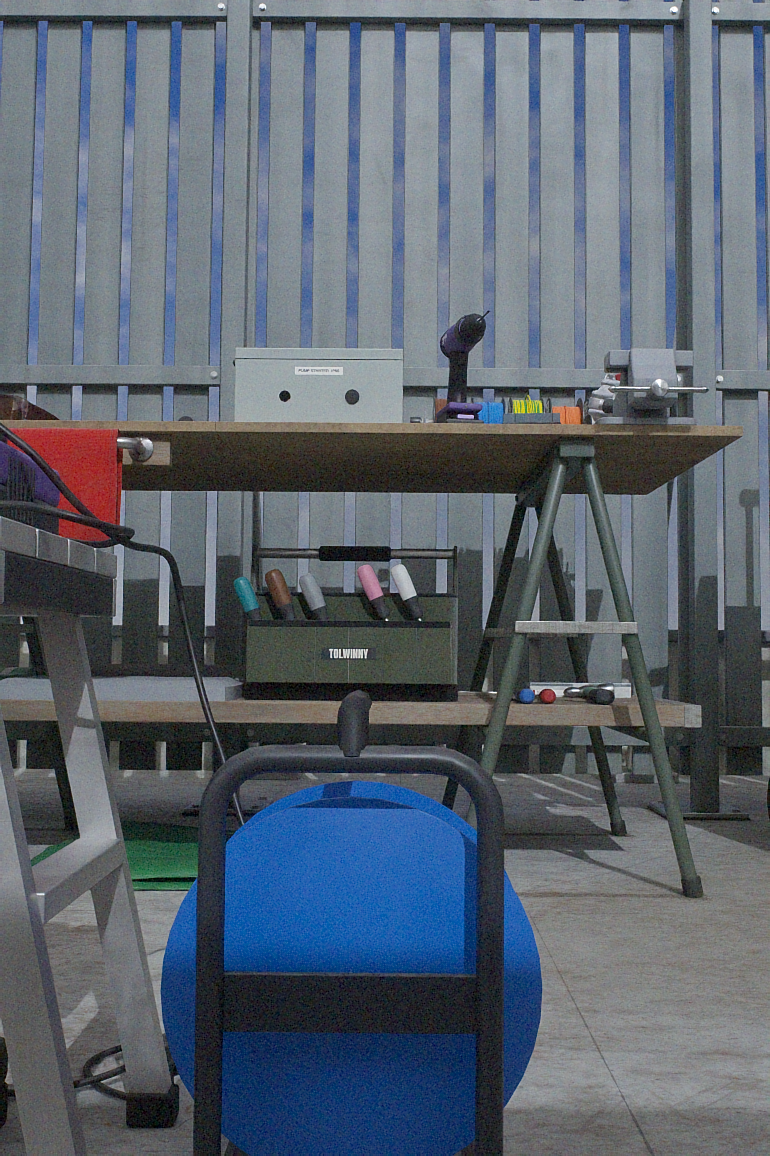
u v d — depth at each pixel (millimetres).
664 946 1627
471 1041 811
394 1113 808
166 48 3077
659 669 2971
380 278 3036
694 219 2951
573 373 2989
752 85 3066
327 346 3026
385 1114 808
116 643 3938
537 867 2214
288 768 783
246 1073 810
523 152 3056
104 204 3051
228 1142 940
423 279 3036
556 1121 1018
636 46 3073
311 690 2154
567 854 2358
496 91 3067
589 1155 950
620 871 2180
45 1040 758
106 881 1011
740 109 3062
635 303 3030
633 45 3073
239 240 2951
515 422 2101
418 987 782
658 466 2294
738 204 3046
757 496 2998
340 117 3063
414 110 3064
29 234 3048
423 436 1993
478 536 2994
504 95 3066
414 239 3043
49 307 3034
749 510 2996
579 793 3369
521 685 2970
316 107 3065
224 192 2959
